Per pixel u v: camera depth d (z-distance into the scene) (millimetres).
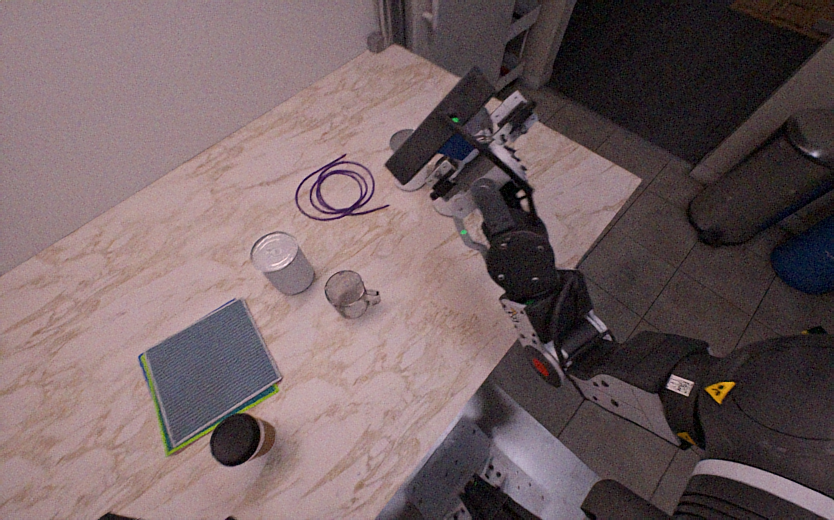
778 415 172
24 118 572
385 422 555
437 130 315
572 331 377
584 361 356
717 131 1932
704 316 1433
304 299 655
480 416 831
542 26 1832
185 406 561
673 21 2441
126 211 754
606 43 2325
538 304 340
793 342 193
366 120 882
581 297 356
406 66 984
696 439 230
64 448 541
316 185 784
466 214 331
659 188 1747
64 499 510
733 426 183
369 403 569
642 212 1679
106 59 603
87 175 687
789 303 1457
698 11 2498
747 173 1358
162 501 508
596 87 2114
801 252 1410
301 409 565
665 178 1777
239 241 716
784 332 1399
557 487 763
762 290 1485
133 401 573
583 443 1219
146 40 628
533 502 742
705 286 1497
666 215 1670
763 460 164
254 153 831
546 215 741
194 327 622
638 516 186
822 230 1340
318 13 840
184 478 521
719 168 1670
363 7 923
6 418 562
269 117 889
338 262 691
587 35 2369
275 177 796
